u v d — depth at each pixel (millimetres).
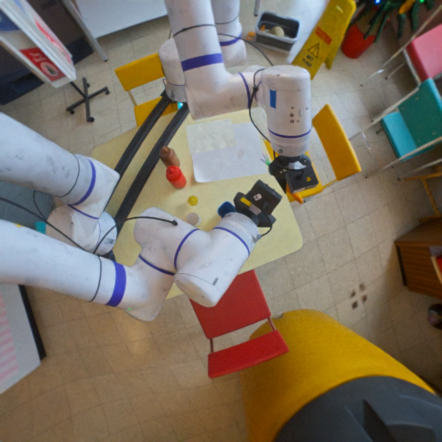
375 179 1707
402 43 1816
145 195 942
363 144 1733
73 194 541
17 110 1768
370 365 693
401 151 1242
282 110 384
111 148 960
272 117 414
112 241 880
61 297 1619
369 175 1642
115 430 1518
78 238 626
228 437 1515
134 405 1538
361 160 1720
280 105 376
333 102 1766
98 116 1751
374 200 1692
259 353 844
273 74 336
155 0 1611
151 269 450
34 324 1573
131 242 926
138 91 1769
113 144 961
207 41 361
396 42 1837
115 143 962
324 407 567
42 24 1134
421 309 1609
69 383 1550
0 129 276
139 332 1606
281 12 1866
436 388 1423
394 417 486
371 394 545
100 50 1669
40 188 407
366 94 1784
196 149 956
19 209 1108
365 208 1686
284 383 803
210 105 452
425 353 1576
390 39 1840
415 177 1585
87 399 1539
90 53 1809
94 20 1592
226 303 1166
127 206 897
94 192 614
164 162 837
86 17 1594
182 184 902
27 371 1395
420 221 1661
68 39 1660
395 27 1836
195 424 1526
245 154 955
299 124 402
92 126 1743
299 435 538
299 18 1861
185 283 391
